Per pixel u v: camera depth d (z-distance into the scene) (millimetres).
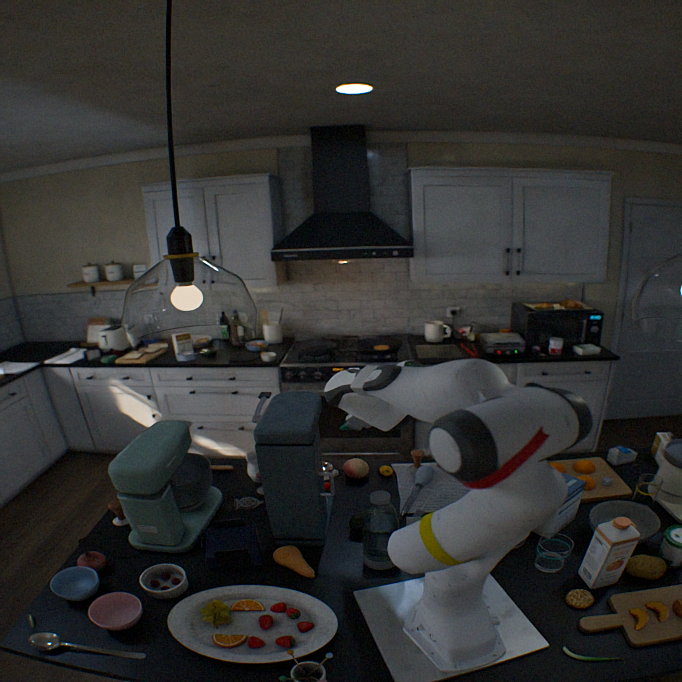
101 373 2873
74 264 3235
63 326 3412
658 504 1193
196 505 1270
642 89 1543
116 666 700
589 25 987
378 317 3263
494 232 2692
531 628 792
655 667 631
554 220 2642
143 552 1082
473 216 2665
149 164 2954
